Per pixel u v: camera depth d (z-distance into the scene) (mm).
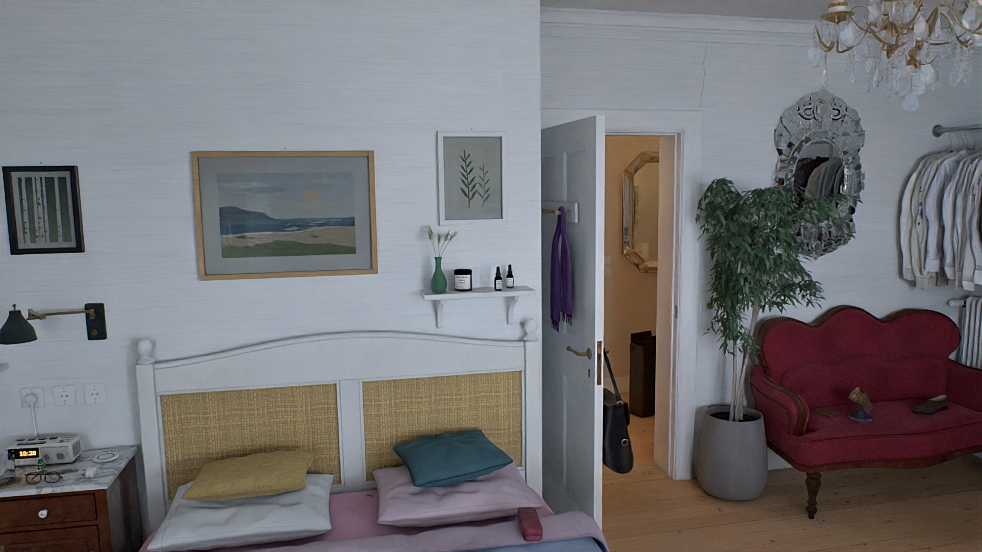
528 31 2981
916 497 3893
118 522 2601
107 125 2682
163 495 2820
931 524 3578
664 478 4217
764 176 4076
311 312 2938
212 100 2751
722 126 3980
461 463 2677
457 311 3071
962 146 4345
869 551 3329
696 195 3974
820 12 3733
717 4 3558
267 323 2905
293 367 2873
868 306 4344
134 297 2782
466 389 3059
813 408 4051
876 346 4200
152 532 2826
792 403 3653
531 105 3024
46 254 2693
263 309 2895
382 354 2945
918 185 4143
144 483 2880
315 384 2907
